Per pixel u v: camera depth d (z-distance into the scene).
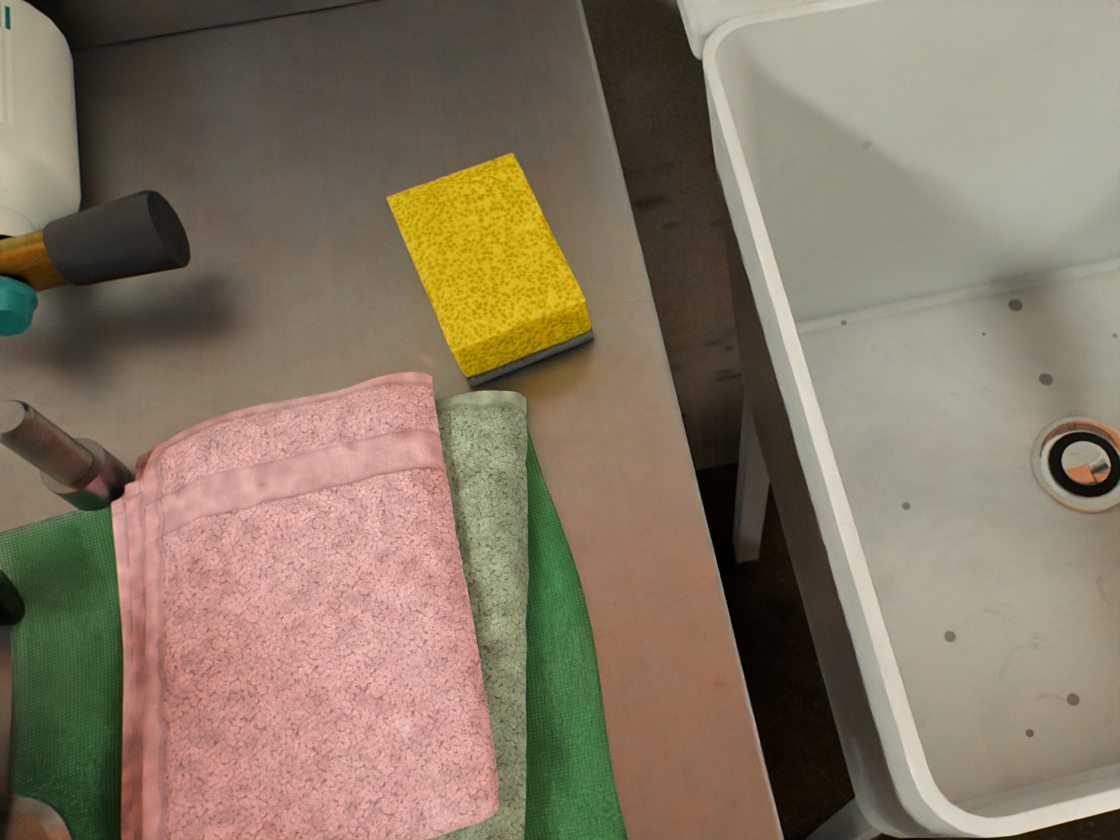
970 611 0.774
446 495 0.457
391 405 0.466
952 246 0.821
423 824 0.395
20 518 0.476
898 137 0.695
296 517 0.443
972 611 0.774
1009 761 0.731
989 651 0.762
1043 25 0.637
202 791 0.399
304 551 0.438
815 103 0.650
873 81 0.645
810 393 0.492
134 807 0.403
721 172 0.615
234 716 0.410
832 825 0.987
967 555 0.791
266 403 0.500
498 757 0.418
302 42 0.590
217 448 0.455
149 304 0.521
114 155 0.558
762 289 0.544
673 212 0.903
